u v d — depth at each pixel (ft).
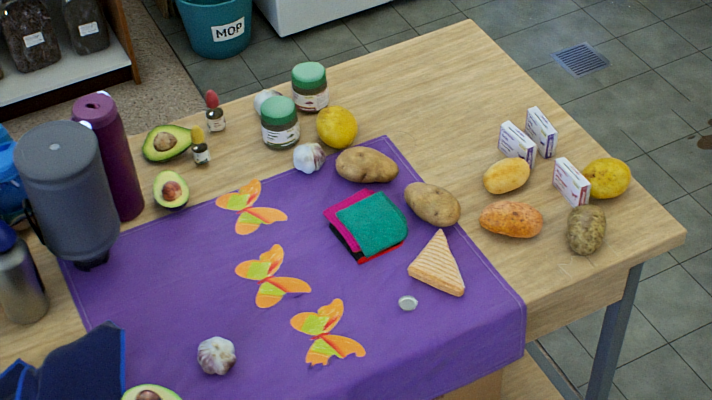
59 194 5.113
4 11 10.460
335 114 6.286
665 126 10.545
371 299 5.546
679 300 8.975
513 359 5.745
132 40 11.918
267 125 6.301
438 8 12.118
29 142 5.165
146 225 5.989
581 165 6.213
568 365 8.543
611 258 5.690
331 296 5.570
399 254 5.763
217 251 5.828
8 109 10.907
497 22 11.885
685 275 9.167
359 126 6.532
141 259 5.807
